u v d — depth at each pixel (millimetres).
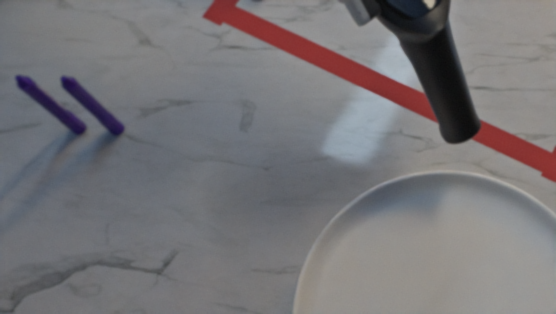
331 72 591
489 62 595
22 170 559
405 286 513
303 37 604
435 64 355
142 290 523
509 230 529
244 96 583
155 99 582
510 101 581
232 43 602
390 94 583
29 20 611
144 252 534
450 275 516
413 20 321
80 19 611
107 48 600
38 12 614
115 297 521
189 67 593
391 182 526
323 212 545
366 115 577
